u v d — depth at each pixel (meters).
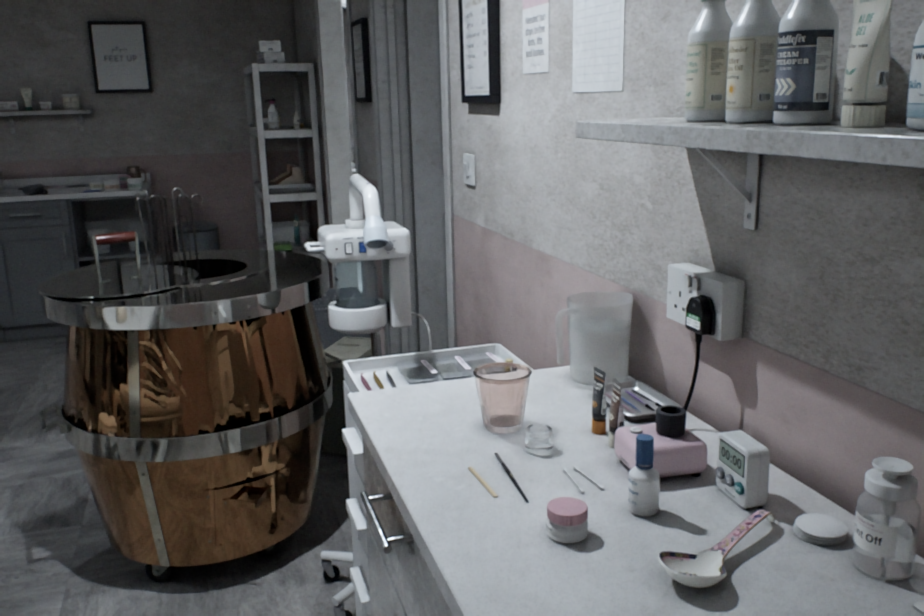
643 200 1.467
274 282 2.404
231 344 2.298
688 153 1.322
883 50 0.818
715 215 1.268
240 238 5.942
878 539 0.874
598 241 1.646
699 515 1.025
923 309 0.918
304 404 2.467
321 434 2.638
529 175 1.957
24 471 3.337
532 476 1.136
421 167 3.496
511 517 1.029
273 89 5.799
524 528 1.002
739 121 1.005
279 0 5.692
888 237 0.955
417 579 1.141
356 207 2.171
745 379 1.233
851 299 1.019
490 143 2.195
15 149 5.414
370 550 1.505
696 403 1.364
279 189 5.115
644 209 1.466
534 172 1.927
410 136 3.516
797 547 0.949
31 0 5.266
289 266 2.630
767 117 0.995
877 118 0.837
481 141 2.262
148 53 5.525
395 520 1.254
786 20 0.908
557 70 1.759
